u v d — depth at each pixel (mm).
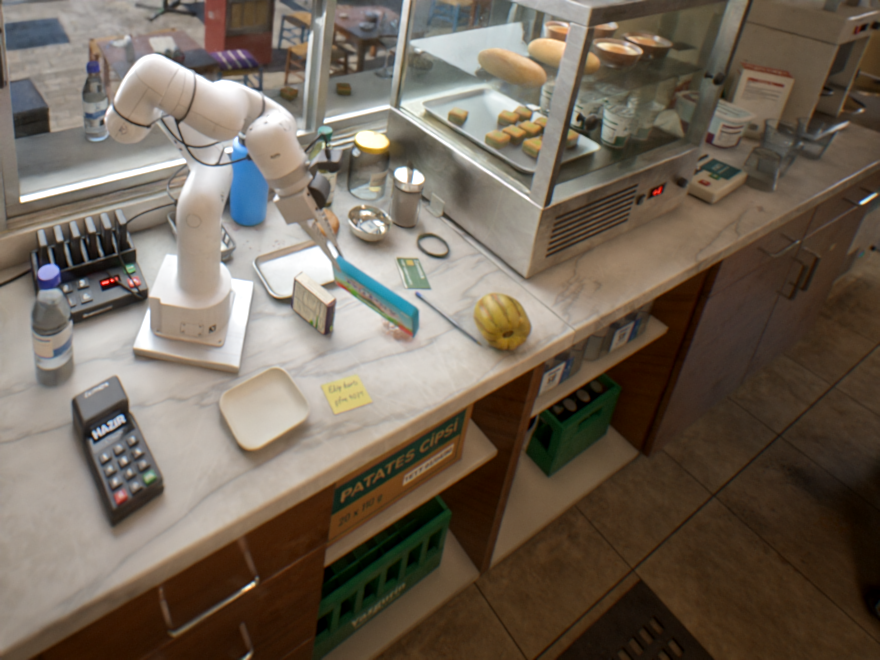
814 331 2198
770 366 2041
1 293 1090
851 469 1714
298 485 796
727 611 1384
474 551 1349
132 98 896
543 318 1090
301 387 934
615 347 1422
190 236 949
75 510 754
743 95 1786
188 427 864
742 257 1464
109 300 1049
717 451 1747
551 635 1327
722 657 1305
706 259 1273
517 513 1461
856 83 2252
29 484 781
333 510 1033
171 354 964
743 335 1687
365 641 1218
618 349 1442
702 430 1807
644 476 1668
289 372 959
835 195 1685
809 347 2126
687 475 1677
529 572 1439
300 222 894
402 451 1089
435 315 1085
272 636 938
